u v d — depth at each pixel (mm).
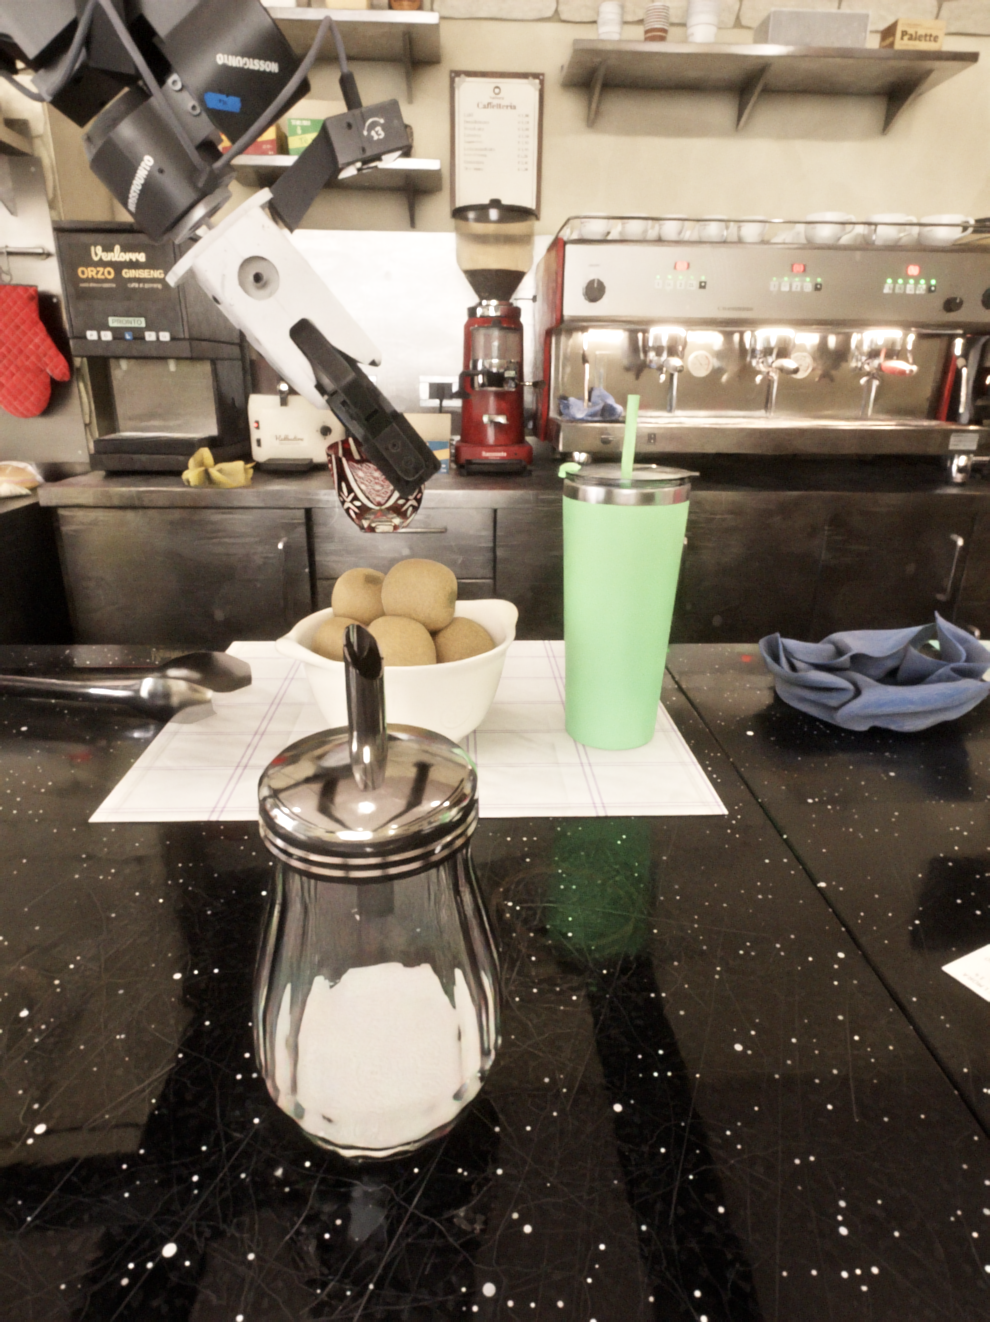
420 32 1792
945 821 445
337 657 494
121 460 1801
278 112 408
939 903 377
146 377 1898
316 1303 213
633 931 355
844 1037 300
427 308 2162
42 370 1833
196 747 516
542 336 1930
